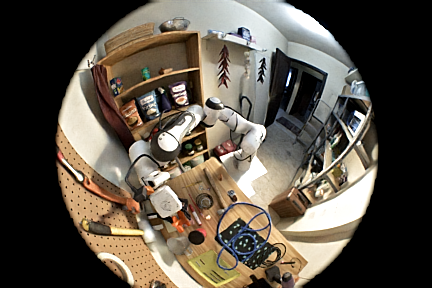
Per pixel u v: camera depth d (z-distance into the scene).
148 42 0.197
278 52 0.745
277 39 0.618
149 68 0.438
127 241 0.093
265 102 1.502
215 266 0.206
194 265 0.203
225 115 0.557
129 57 0.241
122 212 0.172
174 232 0.338
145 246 0.145
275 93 1.536
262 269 0.151
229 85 1.051
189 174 0.587
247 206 0.447
